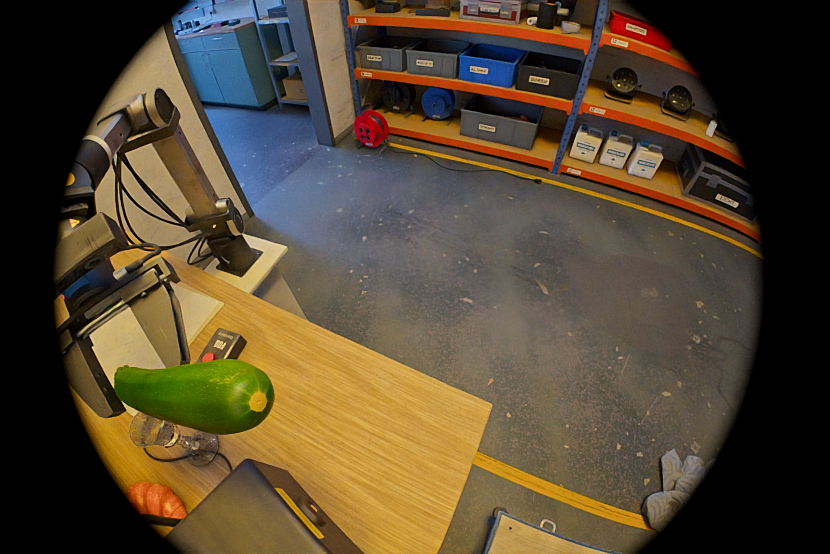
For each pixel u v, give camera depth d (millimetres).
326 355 540
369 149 2648
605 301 1617
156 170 1439
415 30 2504
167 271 257
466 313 1605
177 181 539
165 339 243
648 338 1471
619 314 1564
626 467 1123
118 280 249
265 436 458
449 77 2198
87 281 219
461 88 2182
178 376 198
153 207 1491
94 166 276
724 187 1819
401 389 500
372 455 440
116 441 440
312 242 1964
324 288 1734
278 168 2523
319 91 2312
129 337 566
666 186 2097
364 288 1725
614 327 1518
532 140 2321
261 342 559
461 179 2332
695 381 1313
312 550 263
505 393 1345
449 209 2120
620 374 1368
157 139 428
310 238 1987
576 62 2048
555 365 1414
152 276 246
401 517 390
